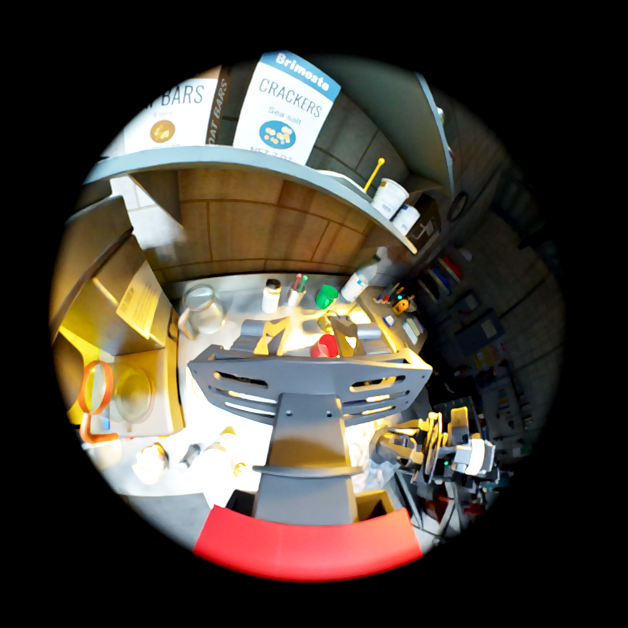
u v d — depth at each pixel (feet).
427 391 5.655
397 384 0.168
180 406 0.593
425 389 5.692
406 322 2.952
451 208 1.307
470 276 3.806
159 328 0.584
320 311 1.898
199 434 0.544
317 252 1.673
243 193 0.708
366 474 0.915
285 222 1.131
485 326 3.066
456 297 4.843
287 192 0.855
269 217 1.014
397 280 3.766
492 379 2.339
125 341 0.323
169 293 0.969
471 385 3.523
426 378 0.170
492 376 2.454
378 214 0.660
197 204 0.573
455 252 2.685
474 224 2.175
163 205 0.302
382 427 1.450
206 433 0.580
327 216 1.228
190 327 1.021
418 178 0.723
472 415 2.379
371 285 3.257
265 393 0.171
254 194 0.758
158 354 0.577
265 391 0.169
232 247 1.098
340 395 0.170
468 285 4.022
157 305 0.578
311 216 1.171
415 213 0.809
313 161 0.646
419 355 6.399
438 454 0.251
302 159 0.414
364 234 1.642
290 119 0.188
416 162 0.516
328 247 1.661
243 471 0.469
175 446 0.365
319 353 1.244
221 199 0.657
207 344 1.029
